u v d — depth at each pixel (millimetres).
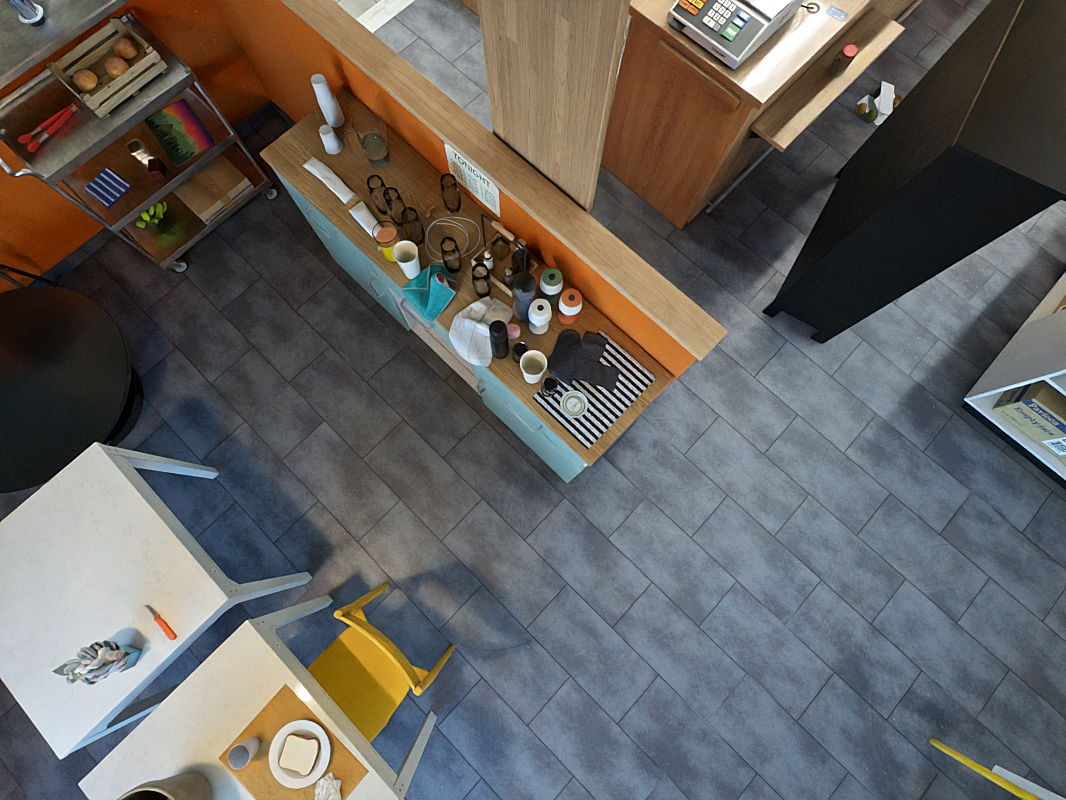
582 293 1806
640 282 1552
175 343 2721
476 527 2506
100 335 2326
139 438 2603
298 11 1789
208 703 1645
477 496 2541
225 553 2475
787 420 2634
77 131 2070
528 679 2350
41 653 1678
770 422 2631
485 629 2399
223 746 1617
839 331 2568
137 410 2613
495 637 2391
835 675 2358
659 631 2399
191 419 2626
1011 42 1615
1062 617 2418
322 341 2726
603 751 2284
